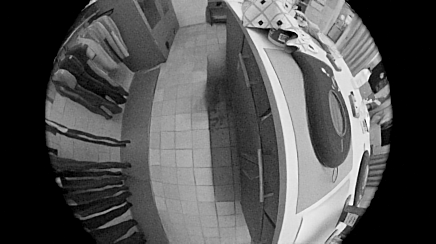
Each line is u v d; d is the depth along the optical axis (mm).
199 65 1335
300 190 133
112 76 917
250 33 254
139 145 1063
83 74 251
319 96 155
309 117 167
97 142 490
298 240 77
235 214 820
